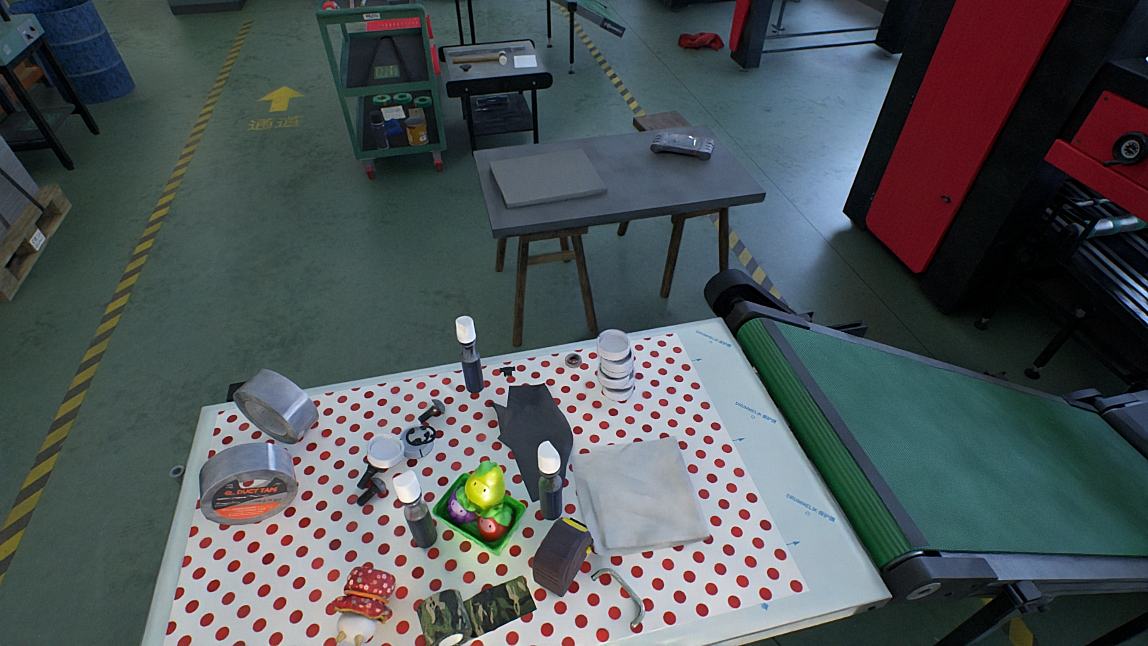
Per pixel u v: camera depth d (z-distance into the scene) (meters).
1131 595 1.703
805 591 0.777
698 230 2.999
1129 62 1.740
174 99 4.154
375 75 3.218
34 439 2.106
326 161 3.519
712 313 2.559
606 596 0.773
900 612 1.672
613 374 0.960
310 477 0.902
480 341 2.444
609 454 0.925
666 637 0.739
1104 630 1.636
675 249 2.488
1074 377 2.291
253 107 4.056
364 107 3.740
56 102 4.128
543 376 1.045
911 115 2.452
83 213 3.135
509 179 2.126
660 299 2.625
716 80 4.349
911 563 0.772
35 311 2.587
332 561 0.808
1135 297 1.974
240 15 5.465
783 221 3.053
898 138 2.571
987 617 0.926
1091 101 1.811
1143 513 1.327
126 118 3.943
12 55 3.089
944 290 2.460
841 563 0.803
